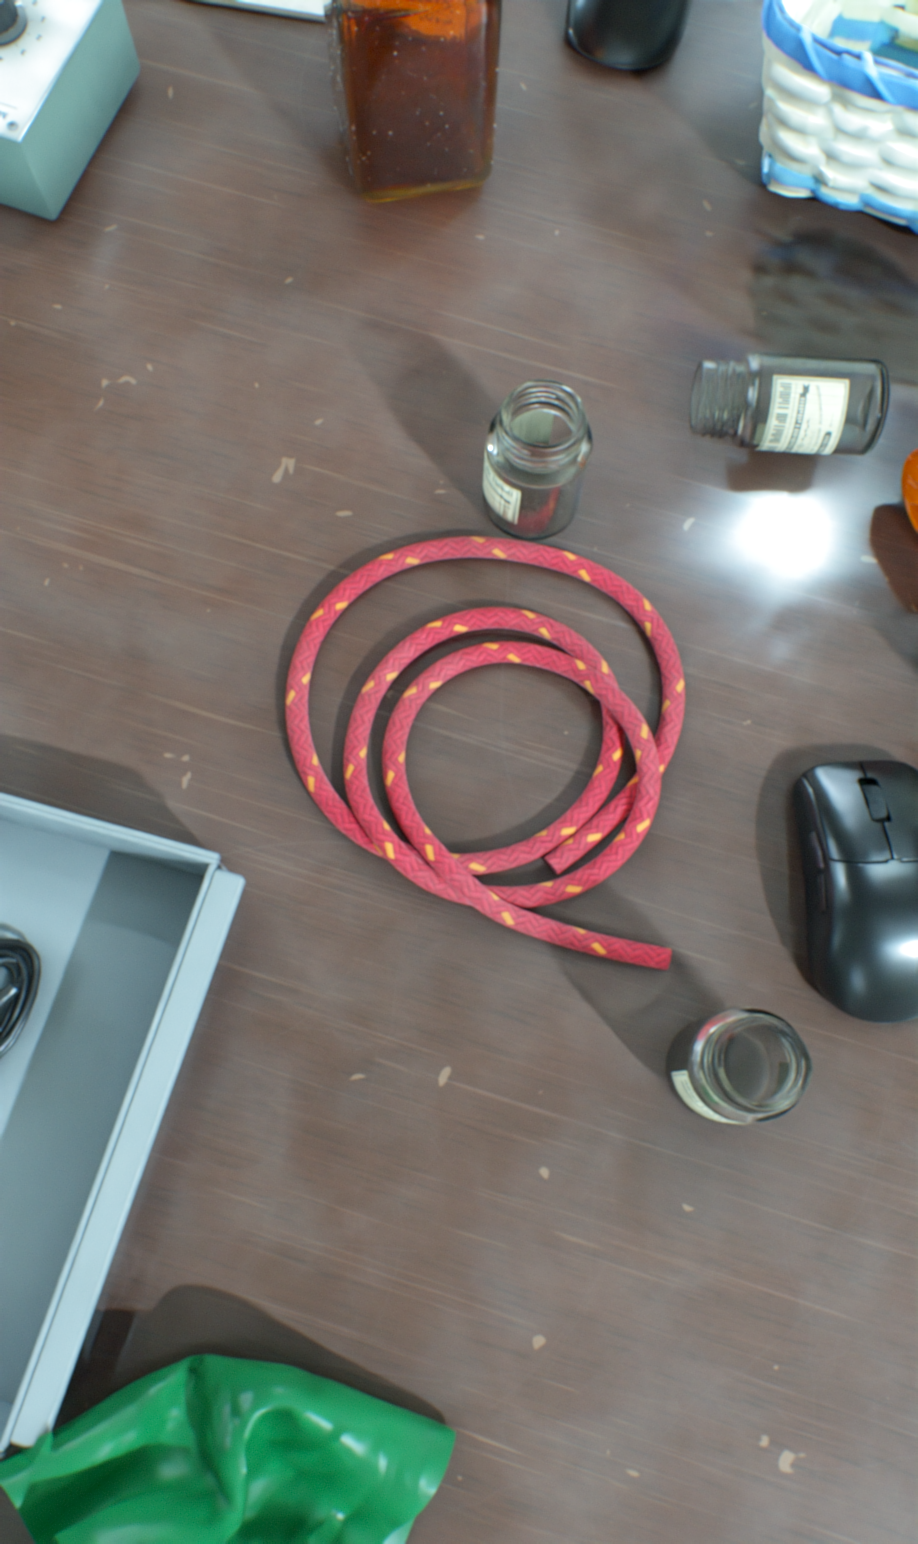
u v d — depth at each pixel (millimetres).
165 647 621
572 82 703
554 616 627
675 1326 548
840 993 566
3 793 603
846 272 675
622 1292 551
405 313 667
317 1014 579
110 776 605
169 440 648
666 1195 561
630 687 618
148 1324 546
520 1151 565
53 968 579
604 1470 534
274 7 710
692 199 685
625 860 597
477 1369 543
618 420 653
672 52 702
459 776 606
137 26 709
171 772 606
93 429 649
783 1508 531
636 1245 556
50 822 555
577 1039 577
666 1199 561
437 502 641
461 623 615
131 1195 508
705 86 703
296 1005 580
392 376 658
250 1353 544
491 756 609
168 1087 518
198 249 675
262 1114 568
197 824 600
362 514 639
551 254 676
